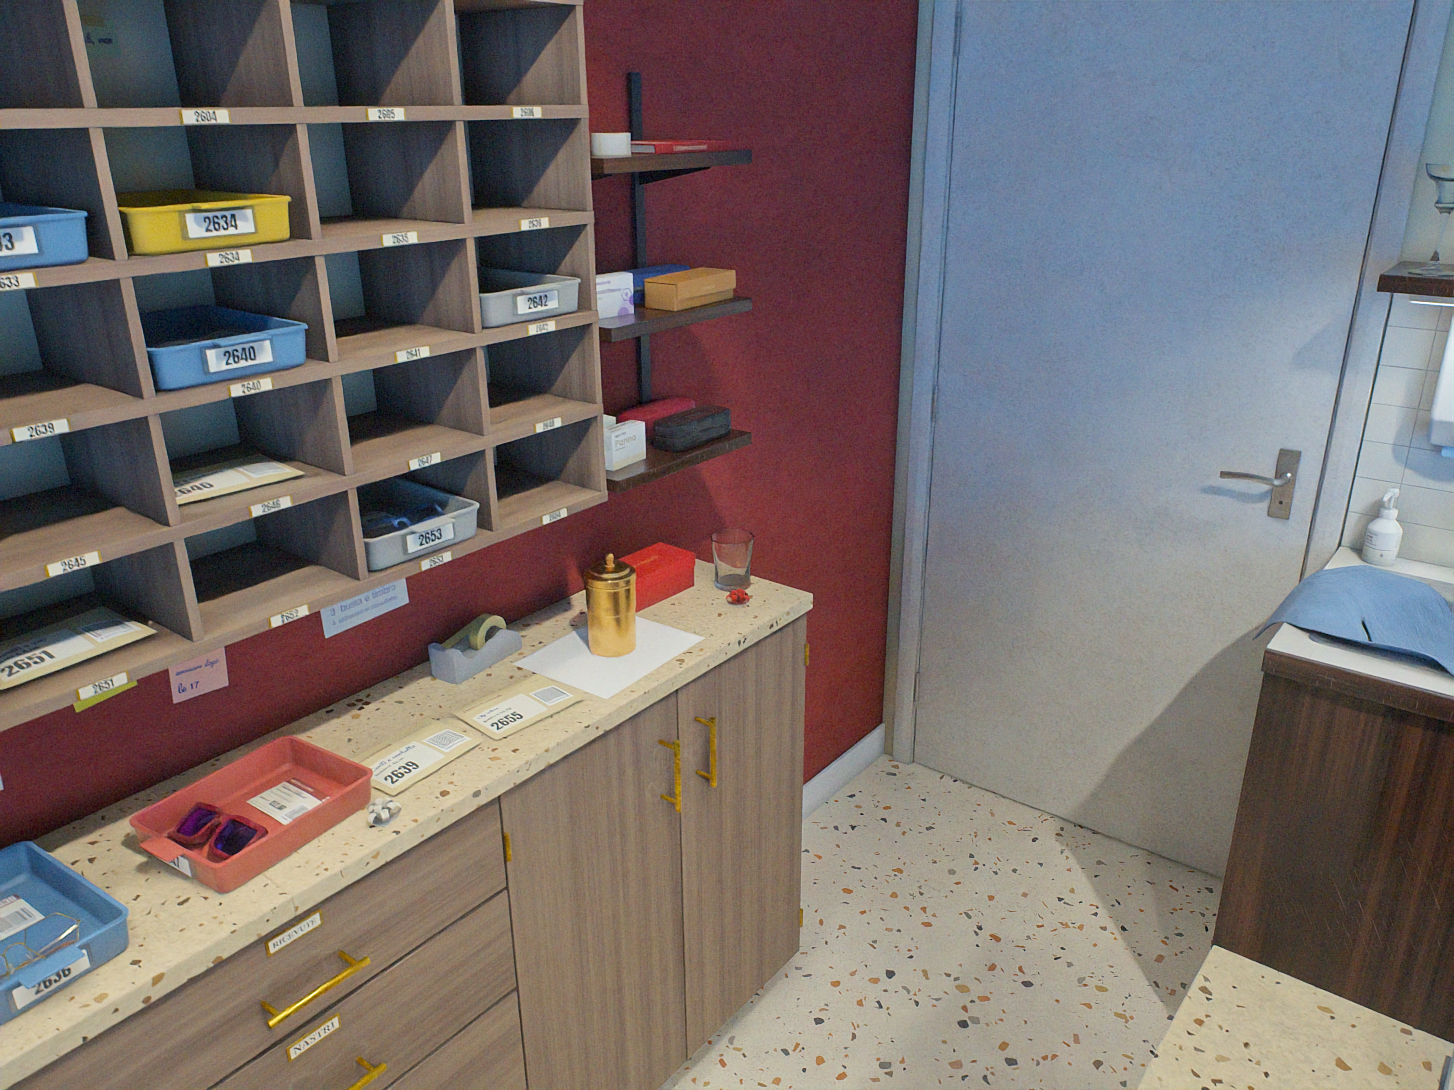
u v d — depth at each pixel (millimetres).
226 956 1208
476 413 1459
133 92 1251
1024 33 2380
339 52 1415
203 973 1204
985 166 2519
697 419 1909
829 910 2593
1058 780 2879
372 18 1358
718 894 2021
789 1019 2285
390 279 1488
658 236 2000
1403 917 1856
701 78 1997
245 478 1274
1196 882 2677
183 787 1461
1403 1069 1023
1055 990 2355
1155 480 2490
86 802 1405
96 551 1100
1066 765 2851
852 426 2685
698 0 1947
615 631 1776
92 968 1146
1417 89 1974
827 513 2684
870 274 2596
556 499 1638
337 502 1338
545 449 1716
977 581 2854
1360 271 2125
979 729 2986
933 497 2861
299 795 1431
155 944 1187
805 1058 2191
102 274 1048
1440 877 1800
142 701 1433
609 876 1746
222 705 1525
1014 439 2673
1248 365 2298
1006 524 2754
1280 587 2390
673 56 1929
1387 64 2003
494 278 1651
